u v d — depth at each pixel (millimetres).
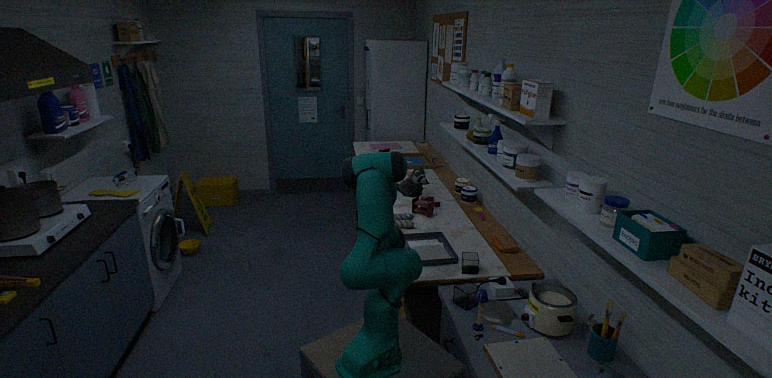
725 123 1128
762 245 906
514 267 2165
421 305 2770
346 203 5184
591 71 1700
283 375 2616
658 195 1371
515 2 2360
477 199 3022
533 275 2117
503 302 1785
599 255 1685
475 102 3052
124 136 3941
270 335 2951
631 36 1471
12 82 1859
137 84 3965
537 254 2196
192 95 4900
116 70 3830
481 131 2587
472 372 1473
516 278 2103
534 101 1889
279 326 3041
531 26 2185
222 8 4644
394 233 1692
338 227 4560
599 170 1668
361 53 4999
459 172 3483
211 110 4983
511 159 2141
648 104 1402
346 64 5017
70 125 2902
